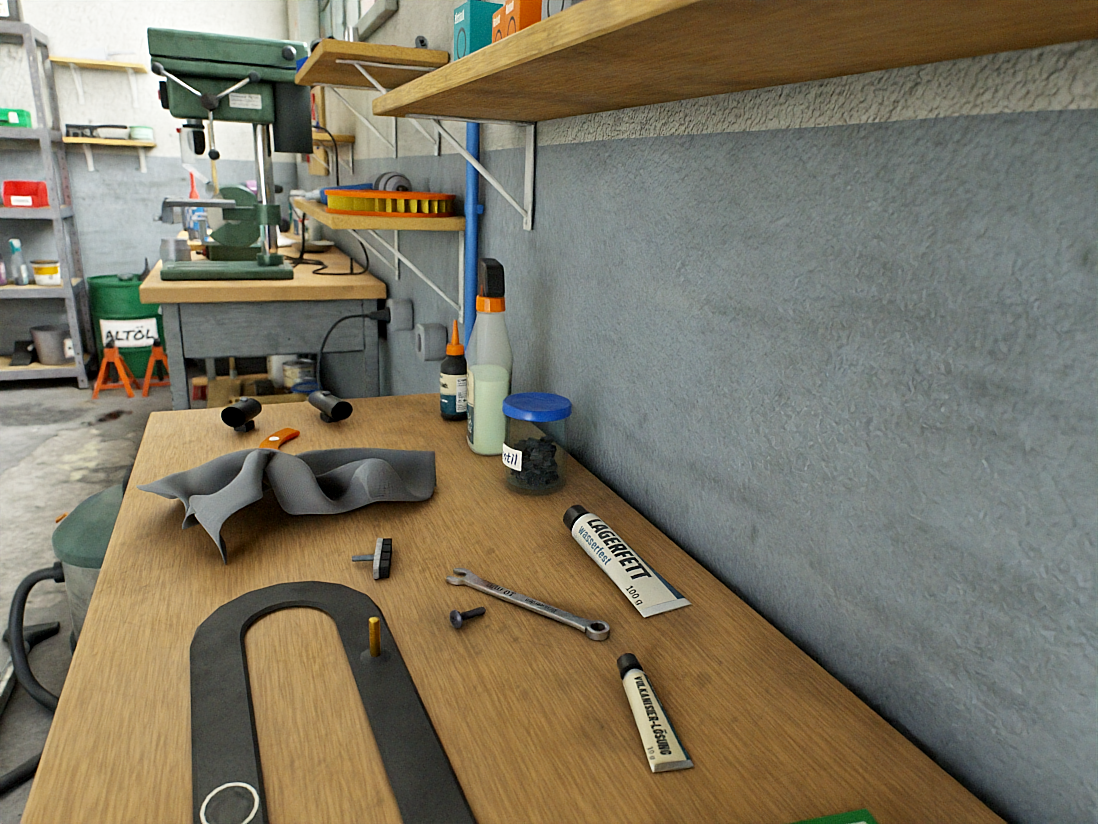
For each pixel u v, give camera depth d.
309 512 0.714
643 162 0.738
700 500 0.691
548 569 0.653
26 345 4.108
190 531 0.695
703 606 0.606
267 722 0.459
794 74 0.490
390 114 0.958
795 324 0.554
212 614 0.559
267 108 1.922
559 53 0.447
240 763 0.420
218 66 1.835
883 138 0.469
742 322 0.612
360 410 1.069
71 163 4.054
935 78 0.431
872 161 0.478
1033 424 0.393
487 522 0.738
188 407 1.955
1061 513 0.382
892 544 0.486
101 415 3.640
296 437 0.950
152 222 4.282
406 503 0.773
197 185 4.310
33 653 1.867
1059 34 0.341
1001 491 0.412
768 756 0.448
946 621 0.452
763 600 0.616
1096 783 0.378
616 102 0.704
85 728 0.448
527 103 0.748
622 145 0.775
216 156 1.854
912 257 0.455
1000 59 0.394
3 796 1.445
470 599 0.602
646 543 0.708
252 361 4.105
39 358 4.042
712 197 0.638
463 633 0.557
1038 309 0.386
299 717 0.464
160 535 0.685
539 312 1.034
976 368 0.421
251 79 1.833
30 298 4.171
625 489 0.830
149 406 3.805
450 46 1.329
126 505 0.742
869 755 0.453
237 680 0.488
